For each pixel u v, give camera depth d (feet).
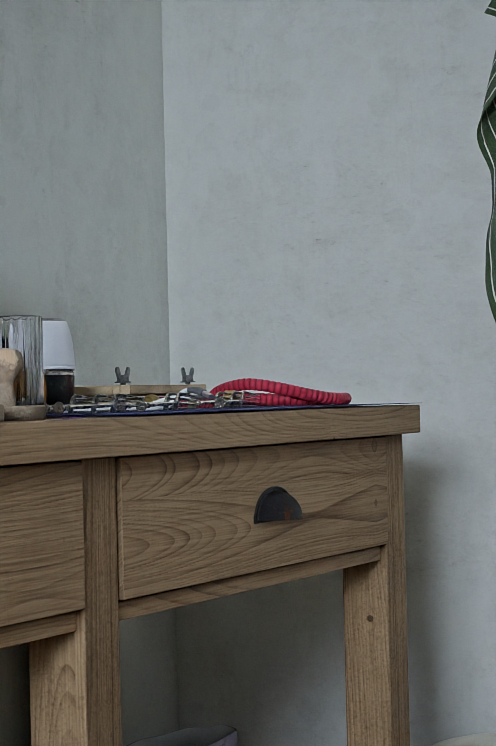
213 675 10.006
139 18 9.942
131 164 9.822
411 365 9.463
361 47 9.595
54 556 5.537
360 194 9.598
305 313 9.747
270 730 9.843
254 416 6.596
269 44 9.847
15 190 8.834
